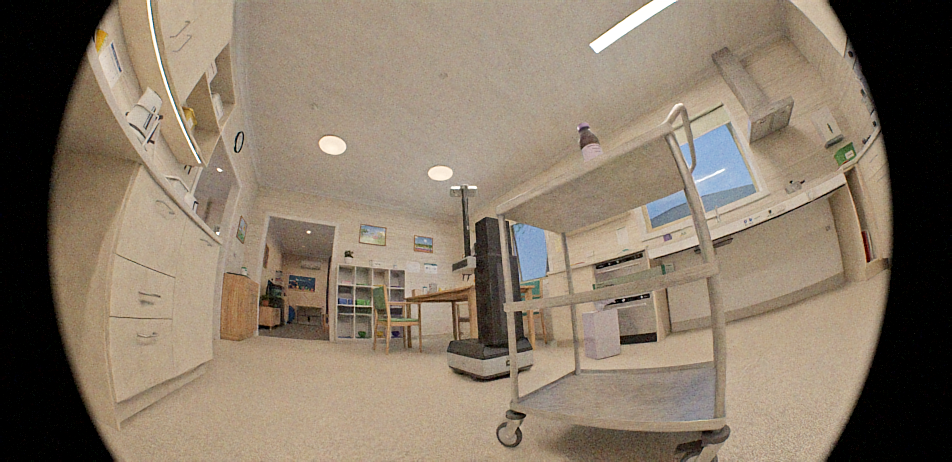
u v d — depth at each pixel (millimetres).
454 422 894
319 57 1757
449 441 717
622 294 504
